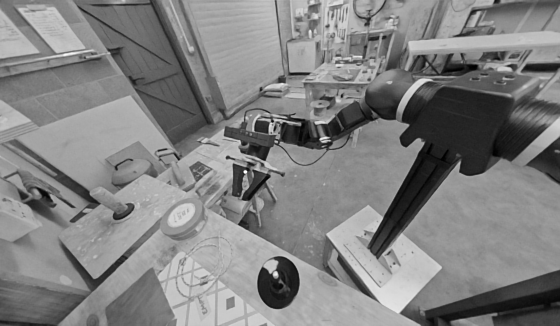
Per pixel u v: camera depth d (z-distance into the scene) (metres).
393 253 0.701
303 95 3.636
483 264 1.039
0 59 1.233
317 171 1.834
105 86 1.737
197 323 0.336
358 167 1.801
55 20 1.389
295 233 1.339
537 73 2.935
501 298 0.535
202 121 3.025
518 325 0.508
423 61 3.656
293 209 1.509
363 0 3.605
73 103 1.578
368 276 0.696
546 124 0.224
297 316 0.327
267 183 1.352
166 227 0.464
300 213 1.470
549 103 0.237
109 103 1.765
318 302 0.339
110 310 0.370
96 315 0.370
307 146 0.516
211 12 2.499
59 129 1.512
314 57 4.368
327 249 0.930
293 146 2.247
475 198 1.370
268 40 3.773
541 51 2.782
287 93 3.822
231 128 0.374
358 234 0.815
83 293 0.436
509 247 1.088
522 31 2.915
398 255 0.732
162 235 0.500
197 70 2.554
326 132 0.536
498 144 0.264
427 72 3.592
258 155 0.396
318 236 1.298
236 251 0.437
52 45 1.403
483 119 0.262
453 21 3.002
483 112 0.258
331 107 2.288
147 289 0.392
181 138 2.754
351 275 0.928
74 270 0.482
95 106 1.707
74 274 0.465
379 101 0.399
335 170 1.811
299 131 0.510
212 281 0.389
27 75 1.342
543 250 1.054
